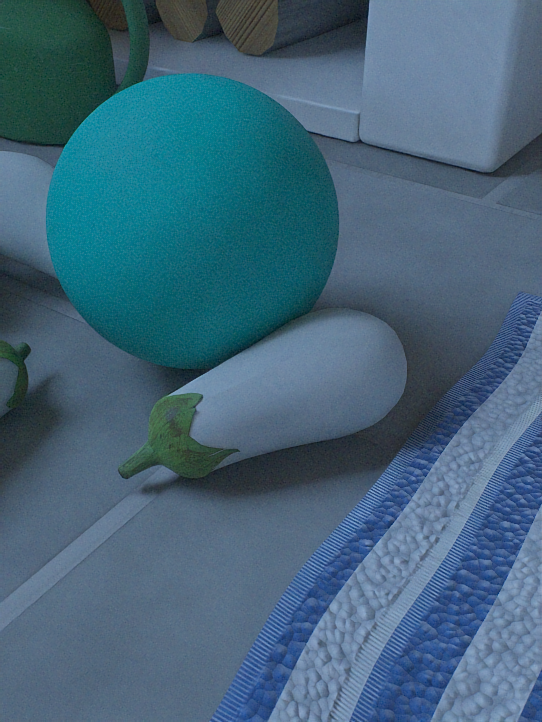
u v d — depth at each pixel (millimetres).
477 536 440
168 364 514
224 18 1078
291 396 460
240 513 460
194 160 444
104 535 447
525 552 432
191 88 470
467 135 850
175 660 382
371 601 401
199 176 443
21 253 613
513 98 828
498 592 410
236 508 463
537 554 430
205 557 433
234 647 389
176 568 427
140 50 866
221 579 422
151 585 417
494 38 791
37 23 845
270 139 464
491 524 448
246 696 357
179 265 449
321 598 401
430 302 652
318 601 400
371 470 491
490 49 798
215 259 449
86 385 555
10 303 639
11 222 600
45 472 485
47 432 515
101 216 453
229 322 473
